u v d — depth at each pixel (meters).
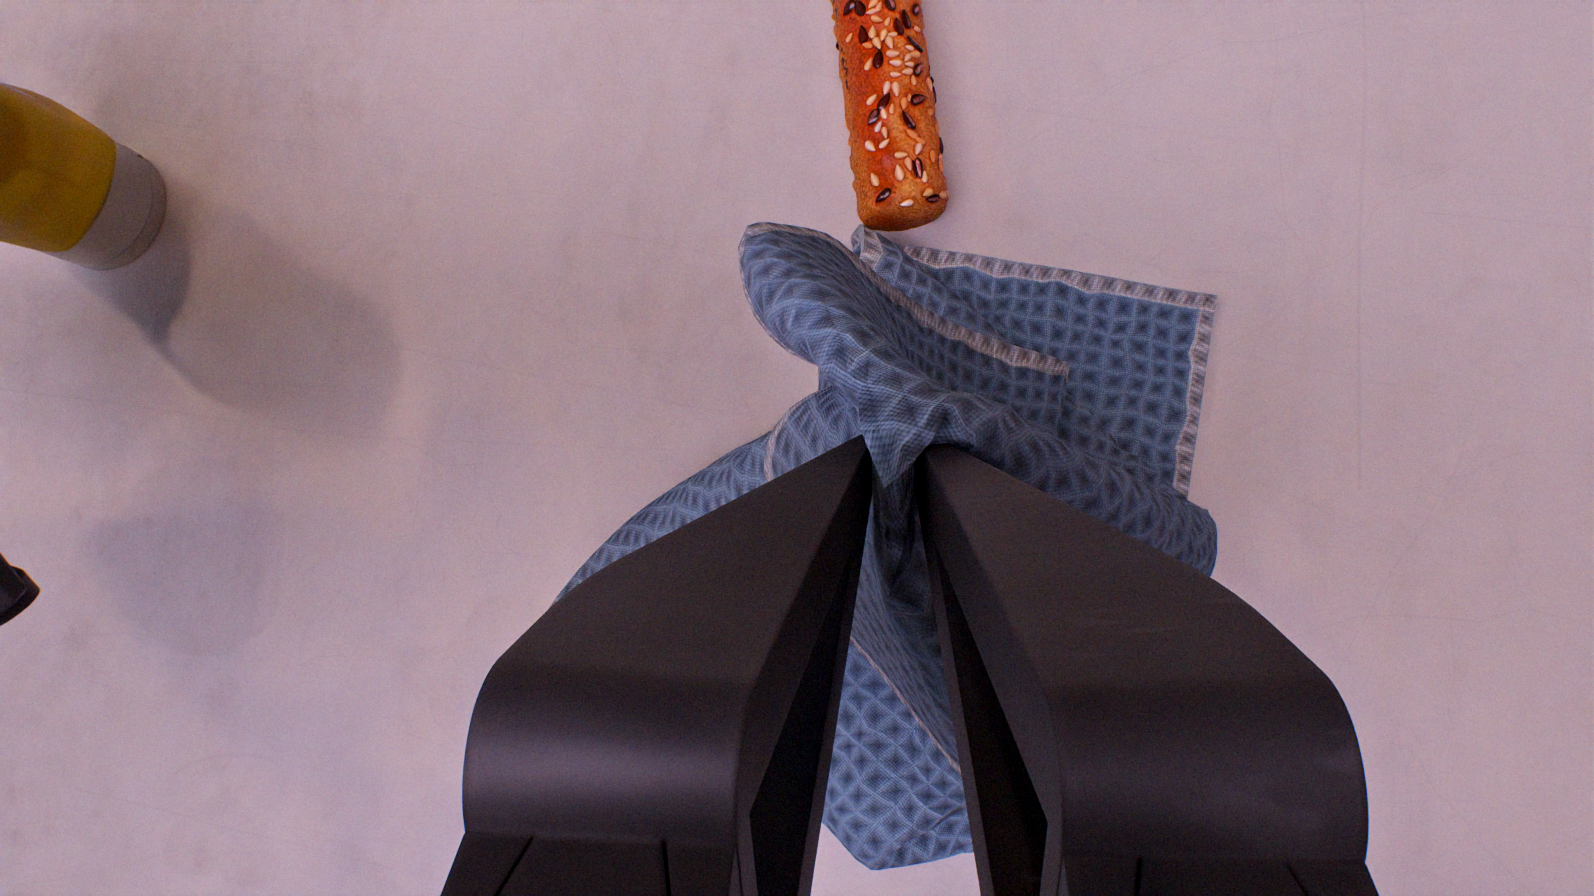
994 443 0.139
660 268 0.318
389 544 0.319
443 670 0.310
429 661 0.311
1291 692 0.070
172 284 0.345
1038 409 0.267
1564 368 0.275
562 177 0.328
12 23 0.371
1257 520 0.281
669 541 0.101
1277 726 0.068
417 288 0.330
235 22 0.356
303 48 0.350
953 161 0.309
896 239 0.308
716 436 0.308
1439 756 0.266
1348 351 0.284
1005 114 0.309
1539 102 0.285
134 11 0.363
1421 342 0.281
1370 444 0.279
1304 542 0.278
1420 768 0.266
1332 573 0.276
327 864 0.307
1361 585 0.274
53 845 0.322
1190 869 0.068
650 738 0.072
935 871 0.280
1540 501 0.271
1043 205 0.303
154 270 0.346
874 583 0.158
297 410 0.331
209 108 0.352
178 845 0.315
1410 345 0.281
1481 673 0.267
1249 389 0.286
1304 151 0.293
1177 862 0.068
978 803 0.106
